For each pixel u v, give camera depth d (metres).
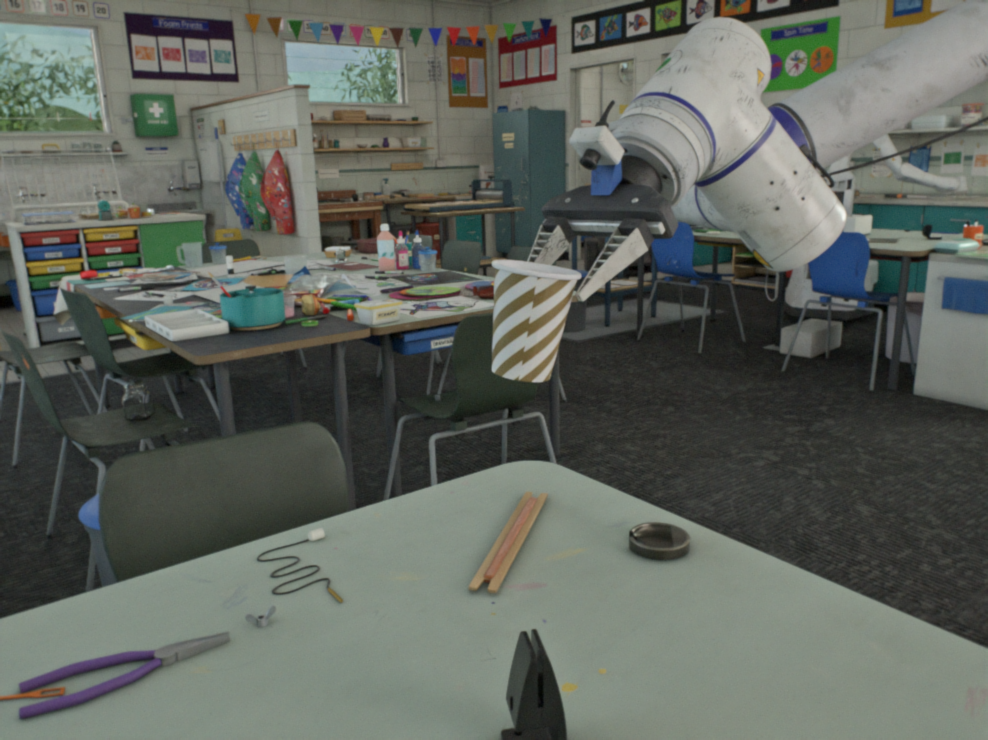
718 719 0.627
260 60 7.727
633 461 2.974
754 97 0.773
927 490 2.649
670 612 0.776
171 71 7.263
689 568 0.857
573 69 8.344
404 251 3.597
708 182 0.799
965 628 1.882
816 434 3.204
